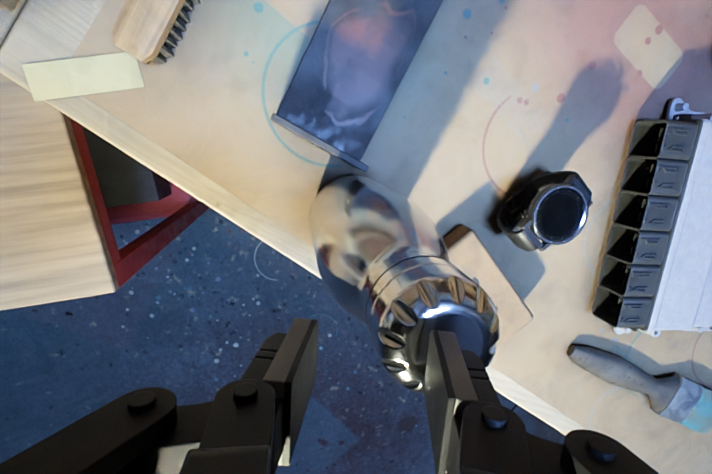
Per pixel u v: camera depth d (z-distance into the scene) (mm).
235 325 1259
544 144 365
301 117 320
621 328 420
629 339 440
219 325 1250
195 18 294
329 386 1371
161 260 1170
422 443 1499
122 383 1244
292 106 316
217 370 1287
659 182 349
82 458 65
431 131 345
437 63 331
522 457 72
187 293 1208
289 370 96
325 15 304
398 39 317
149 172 875
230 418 77
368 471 1490
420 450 1506
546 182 356
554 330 420
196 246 1177
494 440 76
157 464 76
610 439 79
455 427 88
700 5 357
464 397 90
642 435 480
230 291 1228
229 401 82
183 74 302
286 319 1283
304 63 310
